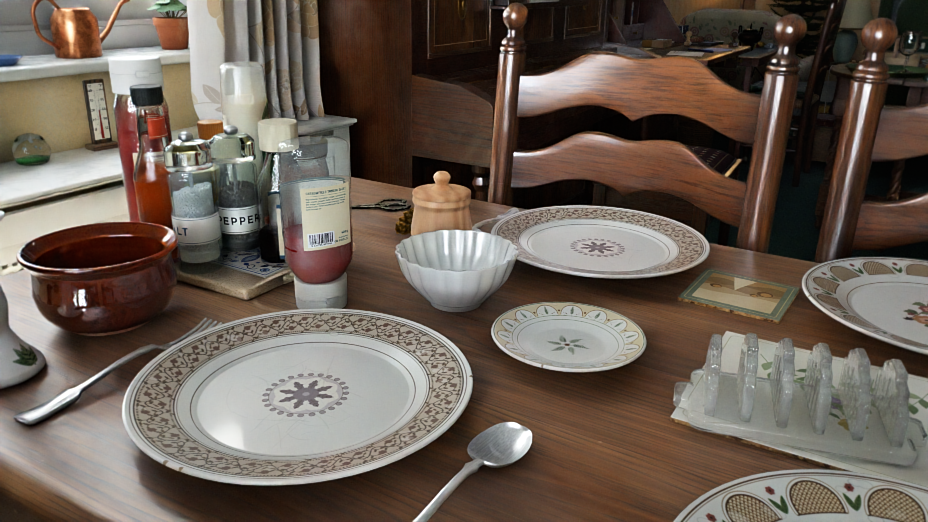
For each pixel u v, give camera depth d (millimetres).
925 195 910
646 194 2361
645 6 4006
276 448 537
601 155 1124
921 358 703
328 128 1995
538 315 741
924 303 801
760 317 775
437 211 843
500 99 1149
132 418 544
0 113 1532
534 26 2661
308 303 765
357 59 2163
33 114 1590
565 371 631
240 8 1776
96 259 785
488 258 829
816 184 4292
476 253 836
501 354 695
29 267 669
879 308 786
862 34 894
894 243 933
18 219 1356
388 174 2228
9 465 530
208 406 587
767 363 680
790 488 487
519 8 1114
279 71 1955
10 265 1391
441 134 2089
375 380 629
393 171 2215
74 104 1662
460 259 839
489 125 2003
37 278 684
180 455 507
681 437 575
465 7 2250
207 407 585
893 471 534
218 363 643
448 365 631
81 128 1687
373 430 560
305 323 704
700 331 748
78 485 509
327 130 2003
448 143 2086
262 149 814
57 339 706
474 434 574
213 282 811
